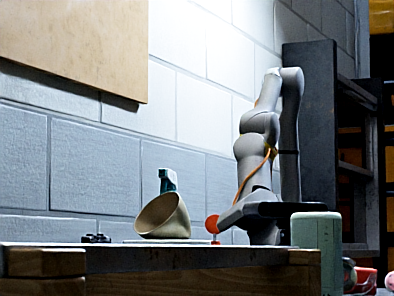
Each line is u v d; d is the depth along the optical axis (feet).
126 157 7.087
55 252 2.072
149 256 2.723
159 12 7.741
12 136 5.709
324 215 4.696
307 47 10.595
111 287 4.227
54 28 6.079
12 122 5.716
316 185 10.386
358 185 12.769
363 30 14.692
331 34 12.871
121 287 4.207
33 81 5.943
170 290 4.108
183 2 8.211
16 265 2.044
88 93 6.589
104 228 6.721
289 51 10.677
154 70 7.606
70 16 6.273
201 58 8.532
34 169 5.919
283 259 3.875
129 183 7.112
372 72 29.776
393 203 21.308
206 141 8.565
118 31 6.903
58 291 2.075
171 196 5.367
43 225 5.980
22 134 5.811
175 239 5.216
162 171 6.645
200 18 8.554
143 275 4.169
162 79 7.741
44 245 2.211
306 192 10.425
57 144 6.185
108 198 6.794
